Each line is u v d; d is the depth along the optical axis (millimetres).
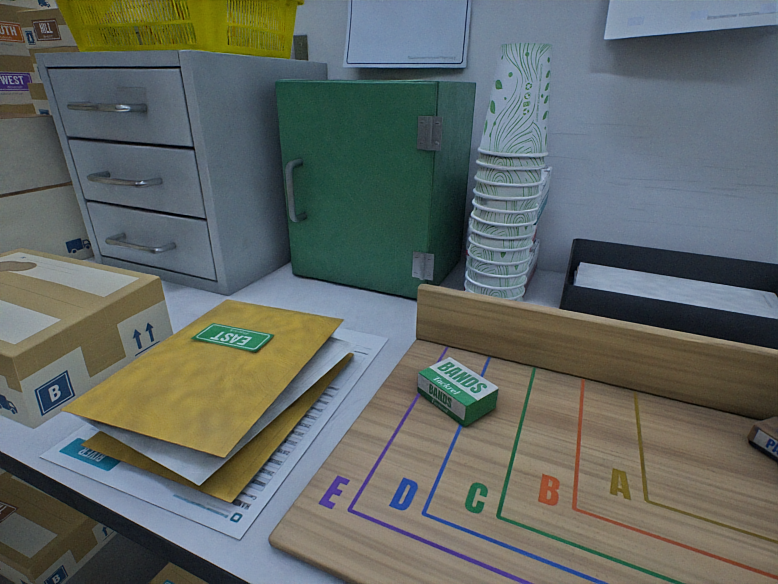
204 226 630
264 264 733
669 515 319
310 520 312
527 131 471
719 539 302
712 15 539
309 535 301
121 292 483
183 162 598
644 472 354
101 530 848
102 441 380
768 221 629
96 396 366
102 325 460
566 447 378
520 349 483
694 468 359
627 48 617
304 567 295
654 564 286
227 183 623
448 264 740
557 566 283
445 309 502
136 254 718
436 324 515
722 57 580
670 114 627
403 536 301
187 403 352
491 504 325
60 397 426
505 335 484
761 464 363
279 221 748
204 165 585
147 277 507
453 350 514
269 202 715
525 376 470
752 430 377
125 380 376
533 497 331
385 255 650
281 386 390
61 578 787
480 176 516
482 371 477
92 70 600
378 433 390
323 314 620
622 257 706
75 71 613
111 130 630
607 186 695
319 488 336
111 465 370
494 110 480
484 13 671
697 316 506
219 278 660
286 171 622
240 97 615
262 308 507
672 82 612
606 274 672
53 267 530
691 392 426
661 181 663
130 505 337
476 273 559
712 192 643
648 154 656
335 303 652
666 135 638
